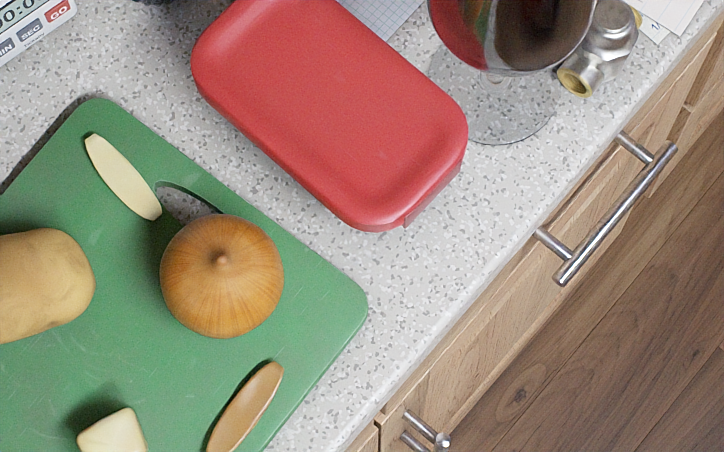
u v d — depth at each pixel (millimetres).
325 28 979
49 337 977
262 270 936
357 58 973
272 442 969
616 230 1762
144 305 983
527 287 1404
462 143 953
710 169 1988
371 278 999
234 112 959
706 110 1758
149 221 999
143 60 1042
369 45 971
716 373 1912
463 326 1203
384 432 1247
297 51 975
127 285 987
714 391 1905
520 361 1917
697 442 1887
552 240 1147
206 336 952
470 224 1009
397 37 1046
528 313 1575
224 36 974
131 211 1001
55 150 1013
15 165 1021
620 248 1958
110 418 933
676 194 1978
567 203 1222
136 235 996
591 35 986
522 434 1891
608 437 1890
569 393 1905
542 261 1363
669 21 1047
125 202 998
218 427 956
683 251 1957
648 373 1912
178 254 936
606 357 1918
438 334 994
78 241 995
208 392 967
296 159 950
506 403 1902
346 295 984
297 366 972
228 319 933
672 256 1955
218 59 973
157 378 969
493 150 1023
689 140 1797
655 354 1919
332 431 971
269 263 942
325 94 966
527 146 1024
